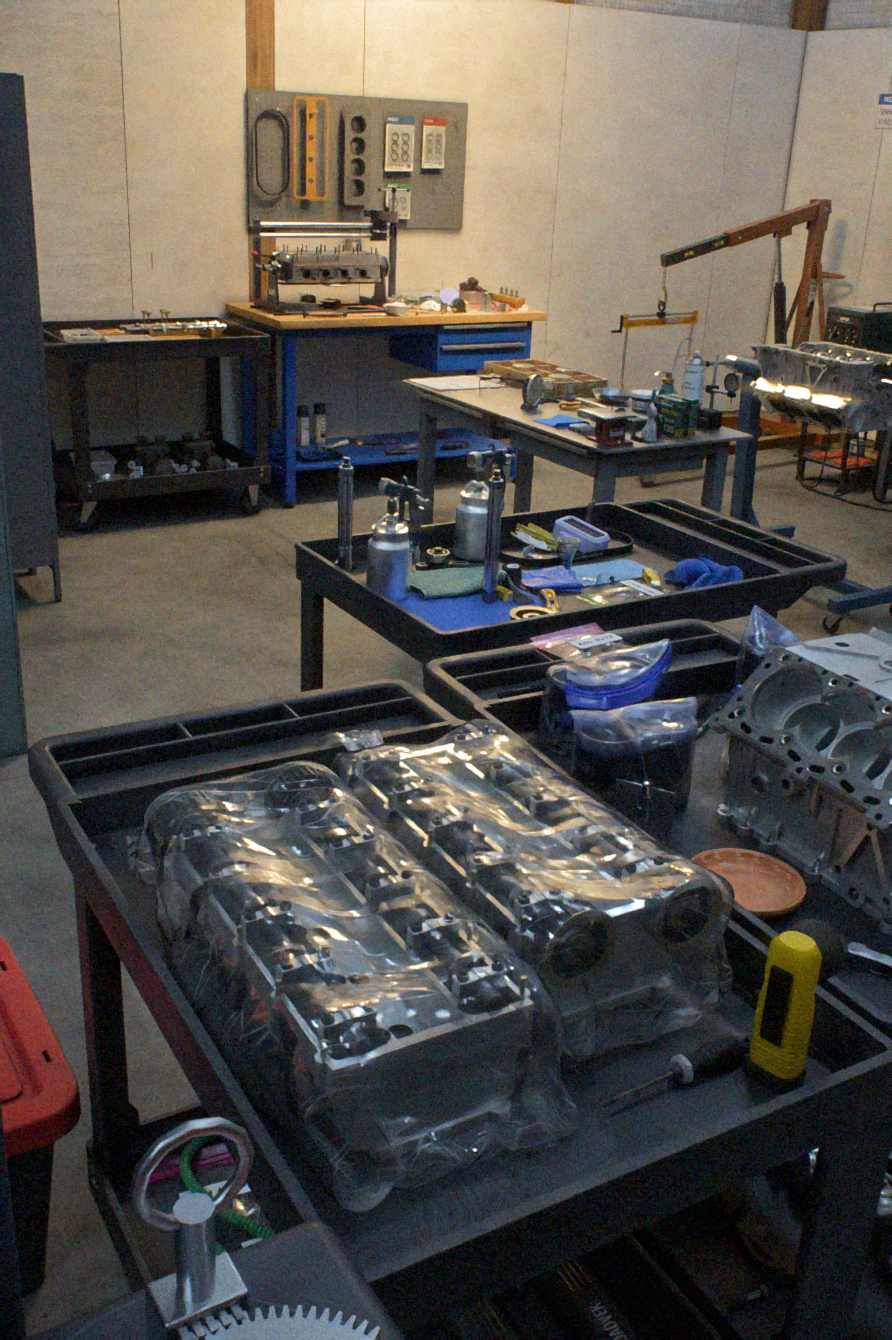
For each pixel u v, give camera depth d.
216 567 5.396
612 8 7.068
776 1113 1.268
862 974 1.592
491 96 6.738
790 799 1.840
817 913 1.716
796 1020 1.347
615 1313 1.777
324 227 6.511
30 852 3.240
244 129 6.131
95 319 6.079
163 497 6.367
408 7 6.339
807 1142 1.322
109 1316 0.539
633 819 1.867
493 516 2.719
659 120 7.332
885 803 1.636
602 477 3.883
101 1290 2.037
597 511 3.364
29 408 4.611
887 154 7.322
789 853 1.836
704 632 2.546
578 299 7.473
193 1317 0.502
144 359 5.568
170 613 4.865
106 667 4.357
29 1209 1.940
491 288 7.143
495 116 6.790
